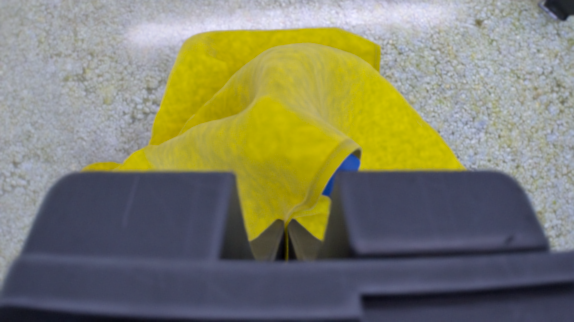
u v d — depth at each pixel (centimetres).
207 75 23.4
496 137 26.9
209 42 23.9
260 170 15.1
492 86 26.8
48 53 25.1
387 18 26.2
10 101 25.1
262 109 14.4
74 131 25.4
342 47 25.2
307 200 14.2
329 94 21.3
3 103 25.1
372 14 26.2
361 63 23.4
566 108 27.1
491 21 26.6
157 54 25.5
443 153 25.7
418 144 25.5
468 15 26.5
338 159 13.7
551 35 26.9
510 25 26.7
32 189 25.4
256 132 14.6
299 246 10.6
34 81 25.1
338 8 26.0
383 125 25.1
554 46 26.9
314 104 18.1
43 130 25.3
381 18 26.2
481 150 26.9
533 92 26.9
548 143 27.1
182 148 19.6
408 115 25.1
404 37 26.3
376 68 25.9
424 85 26.5
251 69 20.7
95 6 25.2
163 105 24.3
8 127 25.1
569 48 27.0
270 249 10.2
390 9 26.2
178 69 23.6
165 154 21.1
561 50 27.0
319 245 10.6
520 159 27.1
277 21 25.9
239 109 22.1
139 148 25.7
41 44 25.1
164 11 25.5
